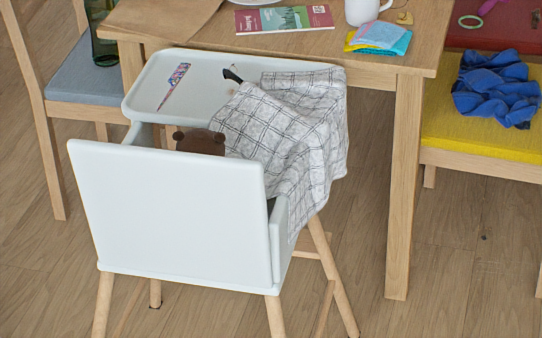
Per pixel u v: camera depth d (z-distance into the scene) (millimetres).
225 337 2557
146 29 2309
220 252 1815
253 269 1830
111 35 2319
